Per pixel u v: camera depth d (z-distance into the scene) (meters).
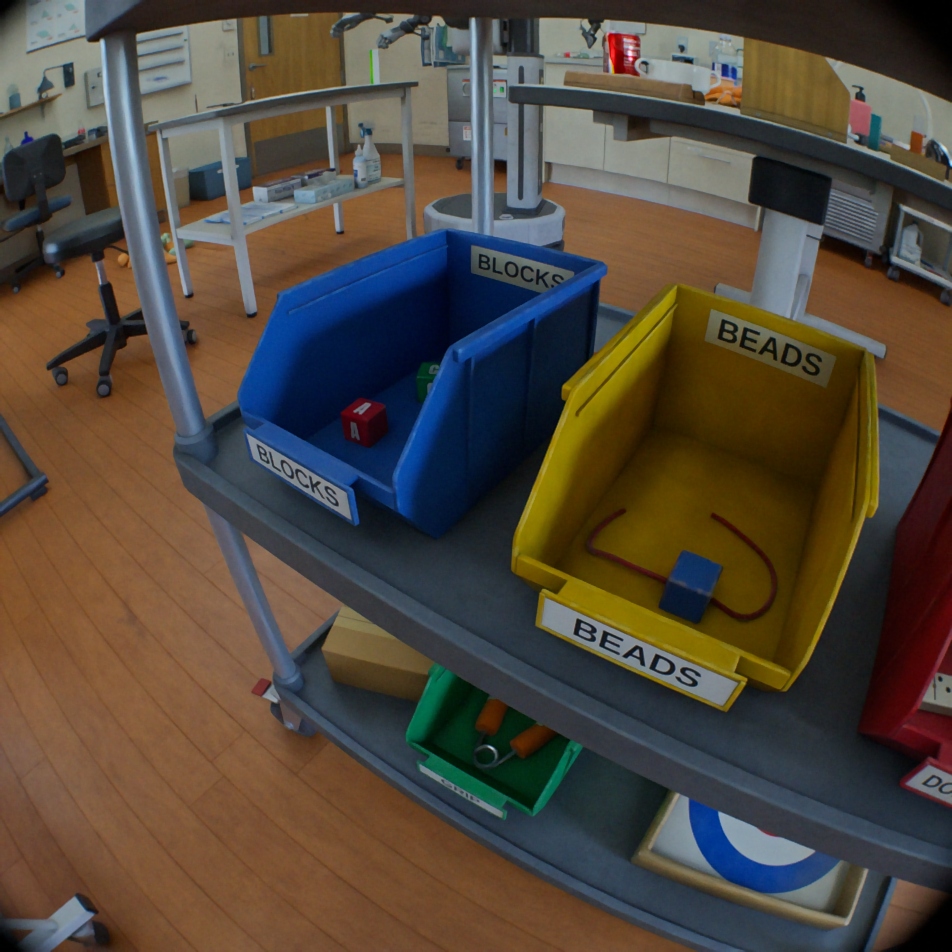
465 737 0.607
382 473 0.419
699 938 0.390
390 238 2.507
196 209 3.501
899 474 0.412
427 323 0.517
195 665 0.847
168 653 0.861
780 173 0.641
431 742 0.602
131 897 0.526
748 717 0.263
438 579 0.348
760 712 0.264
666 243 2.499
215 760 0.719
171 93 3.252
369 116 4.642
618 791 0.548
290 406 0.425
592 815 0.529
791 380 0.368
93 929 0.417
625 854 0.489
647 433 0.450
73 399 1.524
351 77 4.475
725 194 2.854
